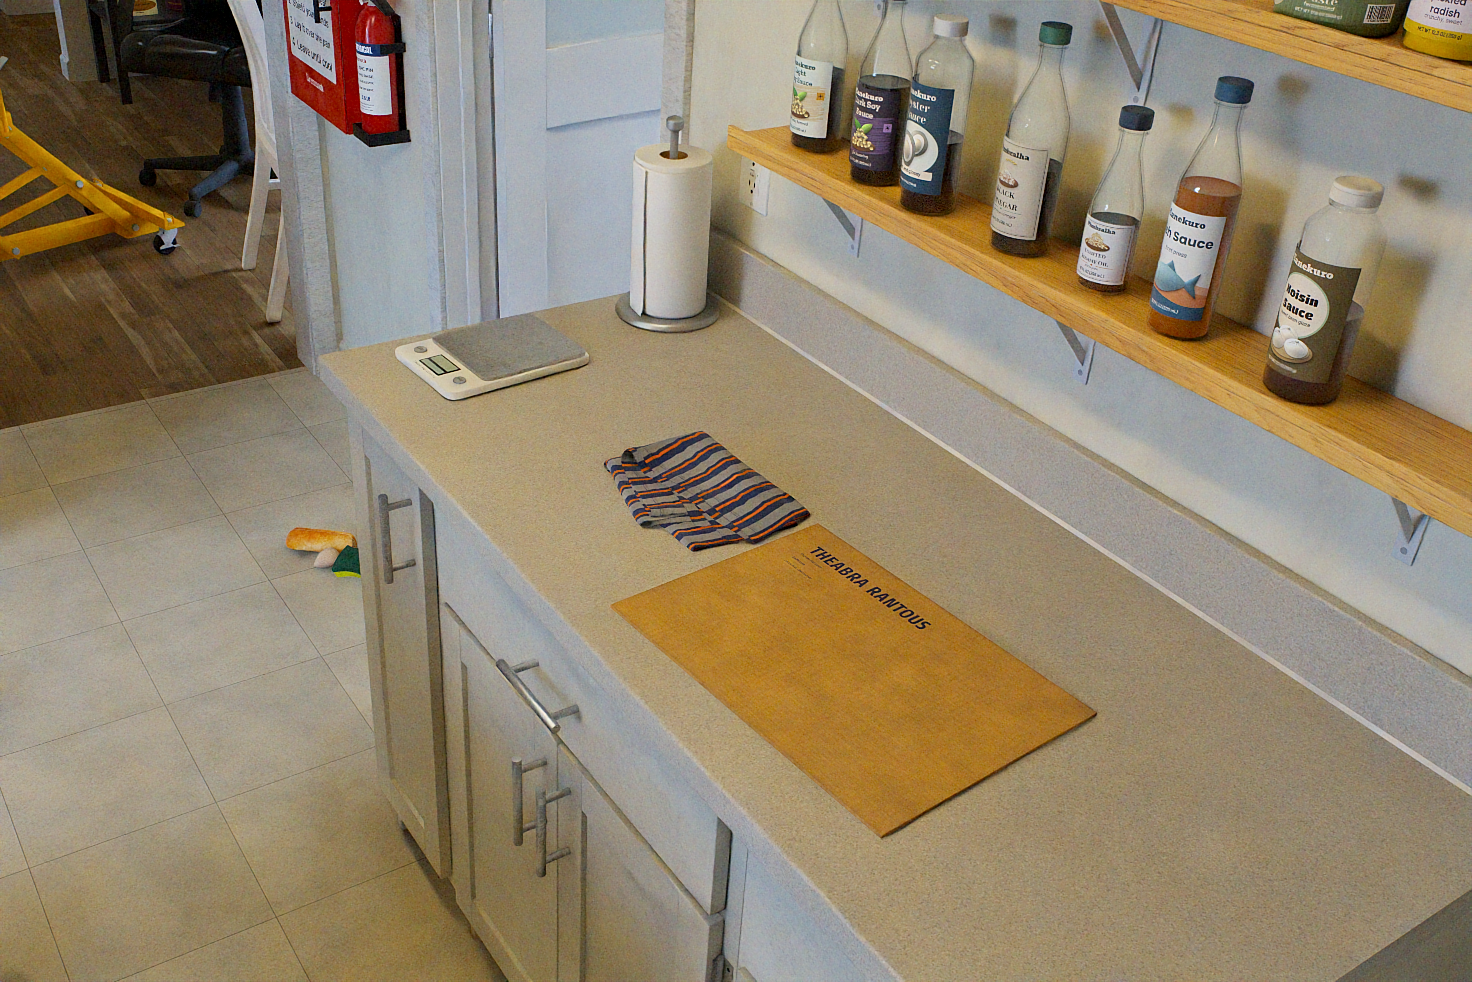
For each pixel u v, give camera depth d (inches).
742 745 54.56
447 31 117.25
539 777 70.37
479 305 130.22
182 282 173.81
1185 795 53.71
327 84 129.35
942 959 46.38
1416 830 52.87
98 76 239.16
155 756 103.99
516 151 123.90
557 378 79.36
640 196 82.52
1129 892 49.37
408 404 75.78
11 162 204.92
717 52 85.02
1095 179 63.67
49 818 98.21
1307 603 58.93
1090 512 67.87
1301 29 47.60
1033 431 69.70
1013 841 51.11
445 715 82.69
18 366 153.10
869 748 54.61
